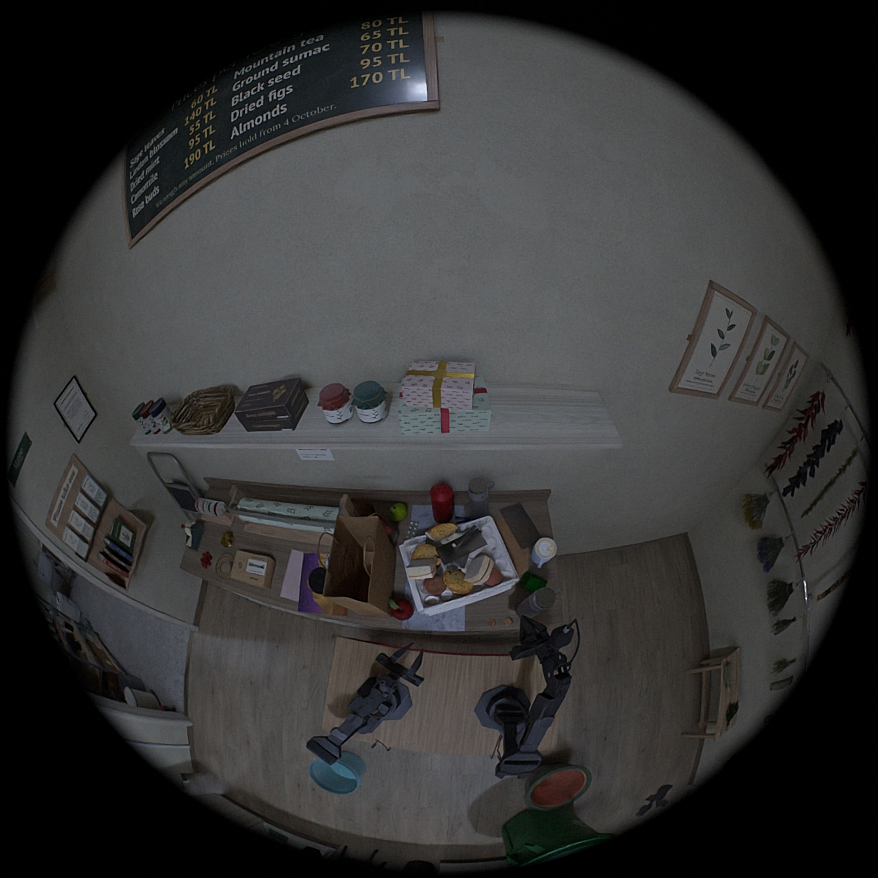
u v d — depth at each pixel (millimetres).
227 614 1479
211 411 723
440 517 1069
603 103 142
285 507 998
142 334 533
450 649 1451
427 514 1145
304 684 1219
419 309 591
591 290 516
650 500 1226
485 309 585
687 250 362
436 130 275
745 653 547
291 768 671
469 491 945
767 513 813
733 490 1203
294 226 418
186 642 1197
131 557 818
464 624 841
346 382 751
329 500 1199
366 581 955
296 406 648
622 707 947
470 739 610
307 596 900
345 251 480
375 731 634
